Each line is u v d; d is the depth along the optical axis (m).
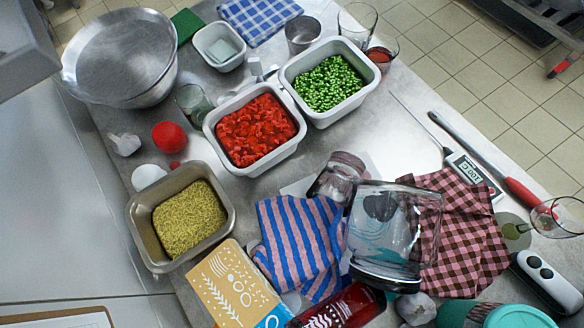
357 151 0.644
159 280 0.599
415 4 1.876
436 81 1.660
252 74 0.690
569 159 1.429
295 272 0.531
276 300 0.494
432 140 0.635
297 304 0.545
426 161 0.620
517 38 1.707
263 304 0.486
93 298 0.406
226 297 0.496
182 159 0.681
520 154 1.462
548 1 1.514
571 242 0.537
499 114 1.550
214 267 0.516
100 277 0.442
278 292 0.529
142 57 0.672
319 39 0.716
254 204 0.624
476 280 0.512
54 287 0.356
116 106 0.663
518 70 1.632
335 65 0.650
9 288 0.304
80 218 0.487
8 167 0.410
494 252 0.537
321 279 0.555
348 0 1.947
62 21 2.159
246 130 0.599
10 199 0.378
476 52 1.701
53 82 0.729
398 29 1.818
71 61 0.681
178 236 0.553
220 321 0.484
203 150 0.684
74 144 0.628
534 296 0.513
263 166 0.599
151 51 0.676
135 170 0.624
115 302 0.438
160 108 0.739
